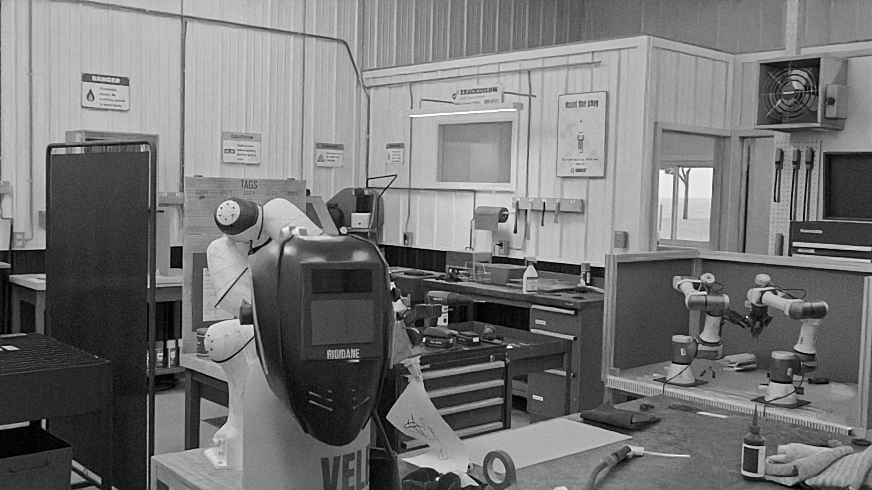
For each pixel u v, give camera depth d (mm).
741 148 6695
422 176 7699
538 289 6212
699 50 6370
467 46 9159
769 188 6891
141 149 6593
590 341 5799
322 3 7957
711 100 6544
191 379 3585
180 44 7102
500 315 7041
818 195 5013
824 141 4981
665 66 6139
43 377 3522
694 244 9291
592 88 6316
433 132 7581
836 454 2194
